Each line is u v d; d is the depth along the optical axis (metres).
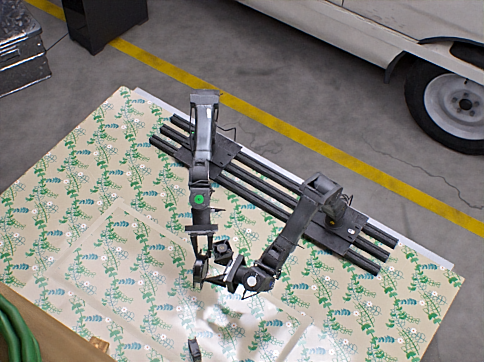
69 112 3.588
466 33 2.946
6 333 0.981
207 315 2.149
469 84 3.189
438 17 2.963
